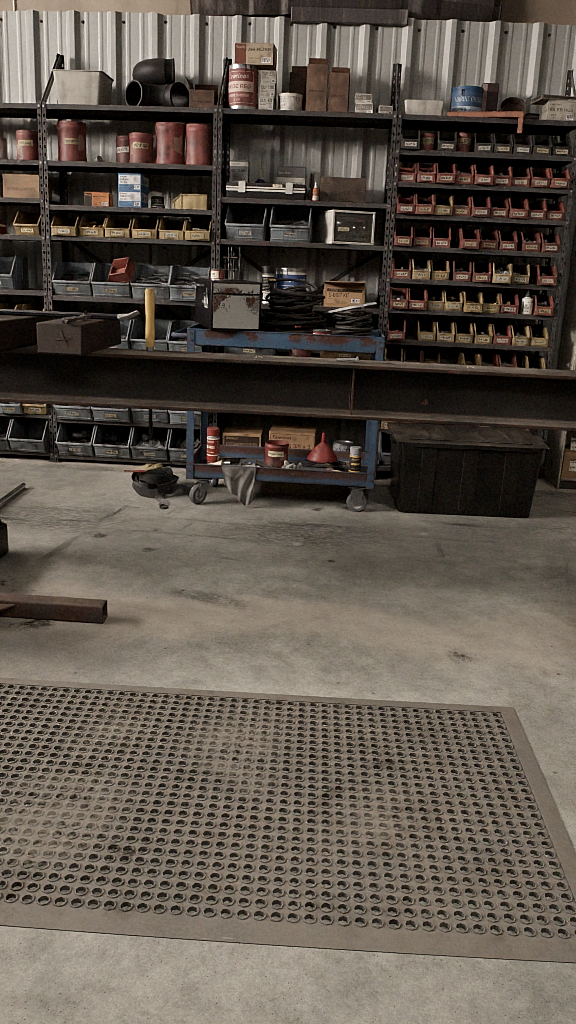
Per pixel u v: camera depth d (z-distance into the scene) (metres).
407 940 1.458
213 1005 1.320
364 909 1.525
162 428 4.871
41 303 4.799
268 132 4.527
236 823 1.745
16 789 1.827
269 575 3.171
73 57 4.454
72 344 2.364
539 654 2.604
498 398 2.492
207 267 4.586
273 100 4.152
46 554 3.293
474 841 1.731
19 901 1.508
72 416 4.637
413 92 4.423
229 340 3.795
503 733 2.139
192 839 1.691
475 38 4.328
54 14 4.422
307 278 4.730
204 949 1.429
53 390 2.573
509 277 4.258
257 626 2.723
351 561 3.359
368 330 3.866
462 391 2.493
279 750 2.020
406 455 3.951
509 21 4.422
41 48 4.476
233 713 2.191
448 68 4.353
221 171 4.436
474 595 3.058
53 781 1.858
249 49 4.107
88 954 1.407
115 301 4.469
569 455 4.633
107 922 1.471
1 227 4.506
